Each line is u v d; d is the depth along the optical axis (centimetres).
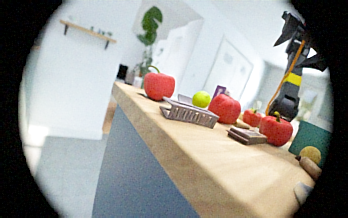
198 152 13.3
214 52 221.6
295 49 44.6
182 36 291.2
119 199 31.0
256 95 352.1
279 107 40.7
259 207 7.9
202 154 13.2
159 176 20.4
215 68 235.6
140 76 477.1
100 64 141.1
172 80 33.8
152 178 21.7
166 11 252.3
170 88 33.6
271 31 192.6
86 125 154.4
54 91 125.1
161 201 19.0
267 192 10.0
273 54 263.0
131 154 29.4
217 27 207.0
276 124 30.7
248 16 182.7
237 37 239.0
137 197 24.4
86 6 114.1
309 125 29.1
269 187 11.0
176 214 16.3
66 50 119.3
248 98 333.4
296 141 31.0
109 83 153.1
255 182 11.1
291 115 39.7
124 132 35.0
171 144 14.8
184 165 12.8
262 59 310.8
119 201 30.8
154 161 22.1
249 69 293.8
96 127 161.7
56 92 126.5
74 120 145.1
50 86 121.6
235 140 23.8
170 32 339.3
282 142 30.8
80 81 136.0
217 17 200.3
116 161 36.3
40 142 117.2
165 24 318.4
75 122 146.4
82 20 117.3
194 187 11.4
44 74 115.0
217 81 249.9
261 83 346.2
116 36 139.7
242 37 246.3
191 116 23.5
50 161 103.3
